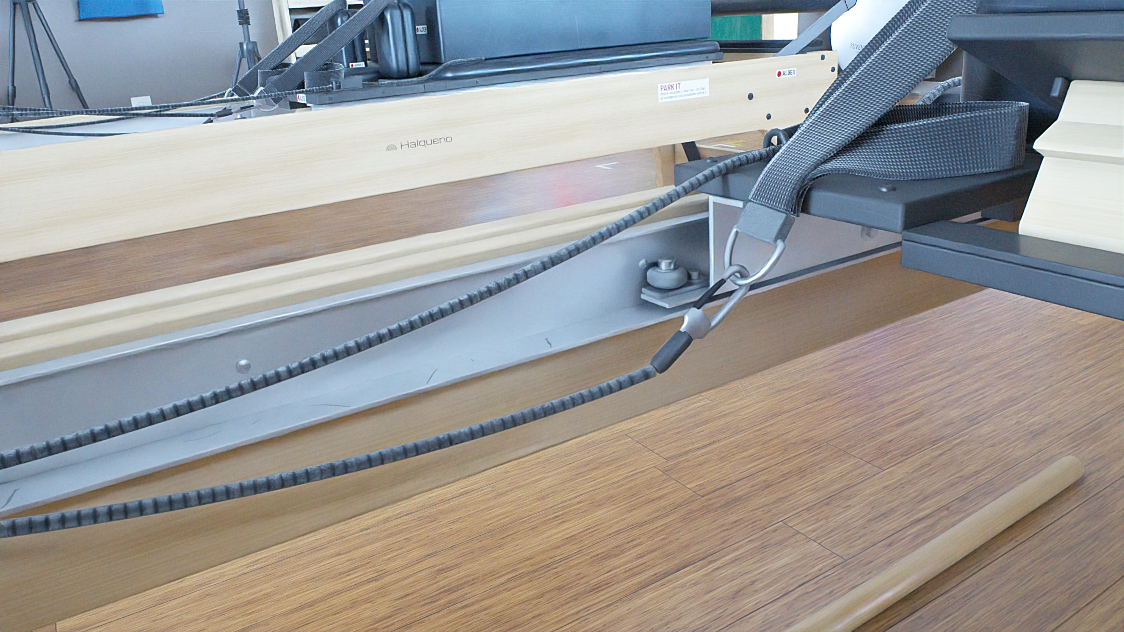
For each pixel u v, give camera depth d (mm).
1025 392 1296
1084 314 1581
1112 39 370
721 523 1027
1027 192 529
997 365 1396
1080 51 396
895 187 497
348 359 523
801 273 681
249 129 1462
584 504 1088
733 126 2048
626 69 1886
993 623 829
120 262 2462
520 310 581
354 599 935
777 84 2090
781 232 516
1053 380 1328
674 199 558
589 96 1811
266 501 521
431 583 954
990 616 838
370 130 1577
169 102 3297
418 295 537
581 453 1214
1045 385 1313
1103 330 1503
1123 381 1306
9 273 2434
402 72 1716
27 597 459
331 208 2988
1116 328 1507
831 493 1071
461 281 551
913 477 1092
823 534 991
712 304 632
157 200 1413
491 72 1712
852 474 1110
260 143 1478
